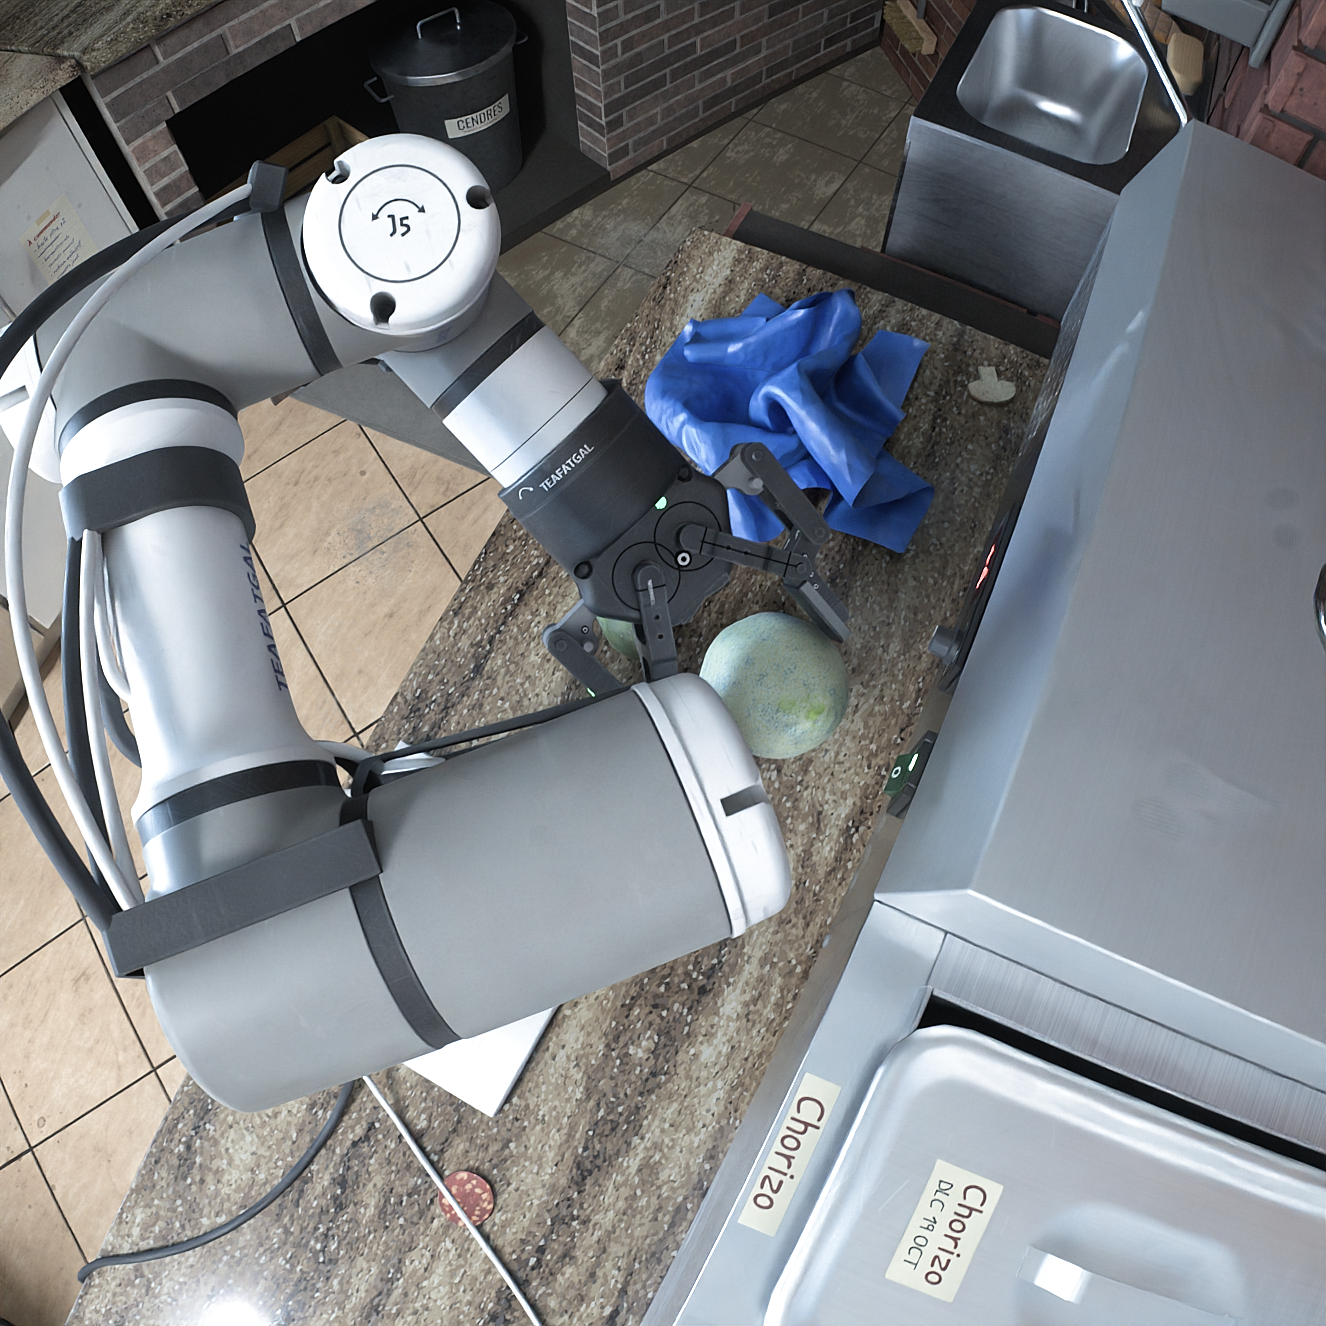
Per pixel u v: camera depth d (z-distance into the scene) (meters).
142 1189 0.576
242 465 1.823
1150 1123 0.380
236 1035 0.219
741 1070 0.612
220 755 0.241
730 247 0.865
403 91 1.728
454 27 1.707
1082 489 0.445
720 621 0.727
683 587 0.440
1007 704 0.410
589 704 0.283
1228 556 0.410
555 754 0.244
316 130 1.862
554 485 0.395
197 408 0.275
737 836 0.236
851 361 0.755
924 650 0.717
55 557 1.526
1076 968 0.390
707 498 0.434
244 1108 0.232
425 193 0.269
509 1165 0.590
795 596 0.471
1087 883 0.358
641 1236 0.572
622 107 1.920
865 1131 0.385
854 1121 0.391
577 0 1.669
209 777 0.237
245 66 1.257
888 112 2.185
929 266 0.926
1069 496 0.456
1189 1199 0.374
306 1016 0.222
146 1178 0.579
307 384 1.893
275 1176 0.584
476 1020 0.237
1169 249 0.481
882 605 0.730
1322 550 0.411
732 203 2.055
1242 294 0.470
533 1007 0.243
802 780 0.683
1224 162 0.513
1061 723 0.382
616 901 0.232
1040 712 0.384
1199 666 0.390
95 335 0.267
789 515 0.445
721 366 0.807
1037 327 0.876
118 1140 1.365
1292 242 0.488
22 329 0.214
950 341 0.824
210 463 0.276
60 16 1.070
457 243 0.275
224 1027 0.218
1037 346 0.867
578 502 0.397
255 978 0.220
